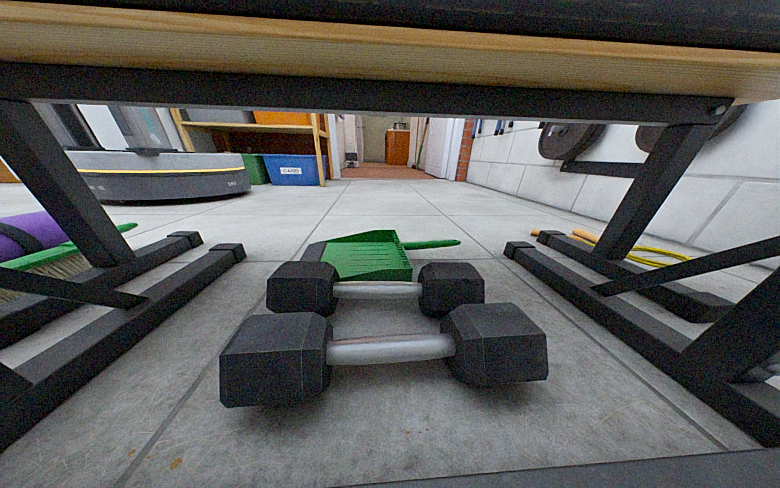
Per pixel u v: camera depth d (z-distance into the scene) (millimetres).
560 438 203
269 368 188
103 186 915
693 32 205
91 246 383
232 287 415
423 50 207
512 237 711
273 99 294
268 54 223
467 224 836
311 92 293
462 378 231
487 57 218
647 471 155
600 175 917
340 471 178
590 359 284
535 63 230
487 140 1807
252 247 591
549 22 195
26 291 210
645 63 223
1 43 213
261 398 186
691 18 197
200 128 1588
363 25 191
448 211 1026
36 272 392
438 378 255
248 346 193
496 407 227
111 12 177
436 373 261
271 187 1597
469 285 309
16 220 461
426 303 313
